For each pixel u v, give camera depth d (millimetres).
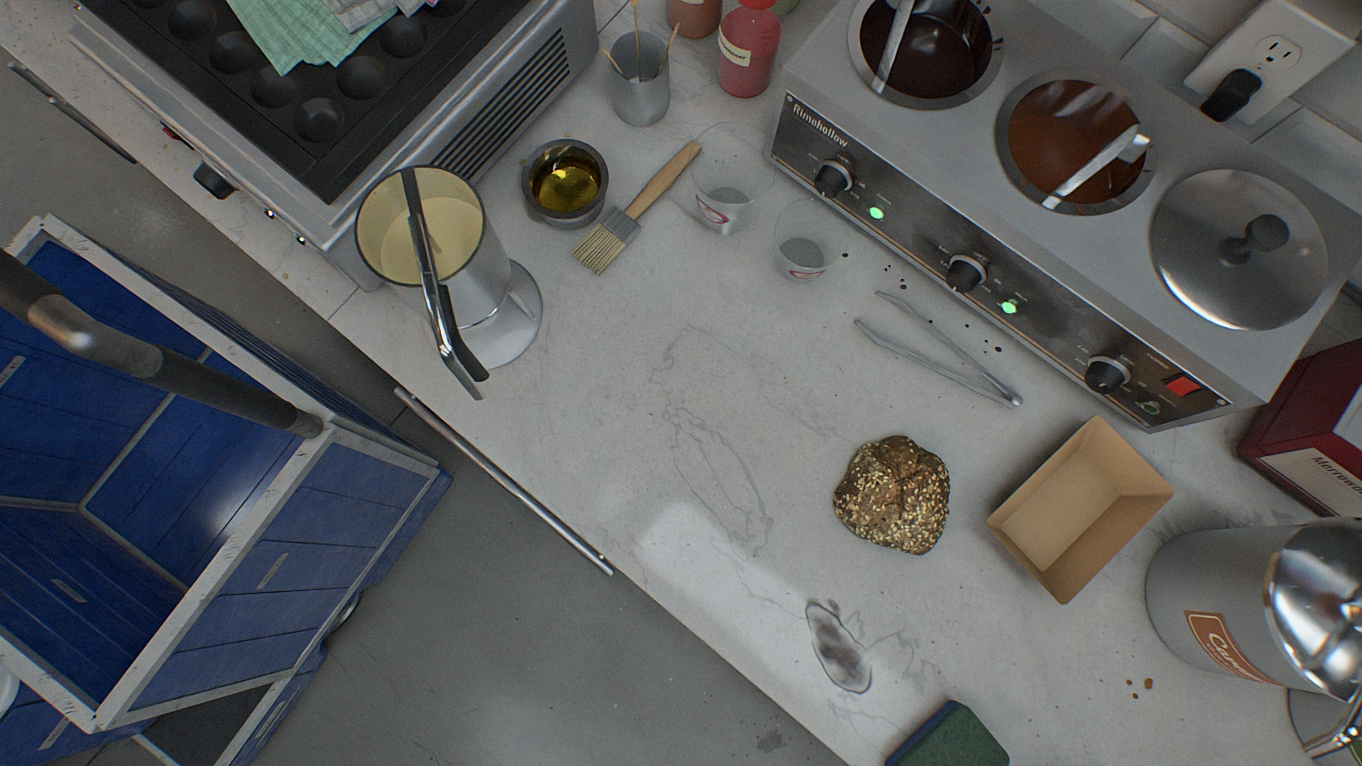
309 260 855
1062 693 752
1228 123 784
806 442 808
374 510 1351
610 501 794
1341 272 662
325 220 704
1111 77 705
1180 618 719
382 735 1593
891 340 834
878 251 857
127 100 901
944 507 766
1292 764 738
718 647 762
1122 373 725
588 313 841
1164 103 699
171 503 1500
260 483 1509
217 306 1805
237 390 835
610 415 815
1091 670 757
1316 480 740
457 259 679
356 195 710
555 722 1598
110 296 1291
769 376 824
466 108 749
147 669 978
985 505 793
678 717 1600
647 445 808
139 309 1360
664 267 853
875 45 756
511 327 832
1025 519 789
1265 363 644
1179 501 794
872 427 812
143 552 1478
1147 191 679
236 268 1826
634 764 1580
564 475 800
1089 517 790
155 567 1470
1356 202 761
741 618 768
